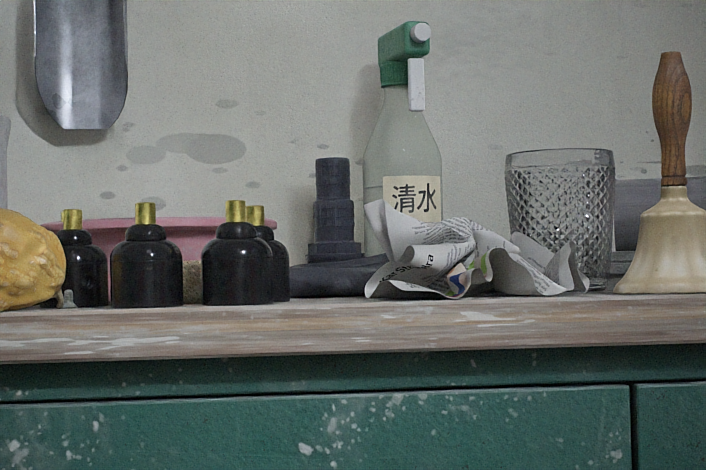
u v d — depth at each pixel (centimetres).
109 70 121.1
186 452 80.8
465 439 82.3
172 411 80.8
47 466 80.1
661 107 86.1
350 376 82.1
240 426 81.1
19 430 80.0
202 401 81.0
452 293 87.5
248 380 81.6
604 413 83.0
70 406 80.3
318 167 118.4
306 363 81.9
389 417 81.9
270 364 81.7
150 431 80.7
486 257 84.9
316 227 118.2
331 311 78.8
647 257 85.2
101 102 120.9
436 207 115.9
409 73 113.9
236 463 81.0
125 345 77.8
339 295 101.2
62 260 83.8
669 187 86.2
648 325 80.4
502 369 82.9
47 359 77.3
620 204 109.2
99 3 121.9
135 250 81.5
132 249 81.6
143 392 81.0
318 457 81.5
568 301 80.0
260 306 78.7
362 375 82.1
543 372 83.1
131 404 80.6
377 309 79.0
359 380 82.1
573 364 83.3
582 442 82.9
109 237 103.6
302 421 81.5
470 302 79.6
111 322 77.7
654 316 80.4
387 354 82.3
